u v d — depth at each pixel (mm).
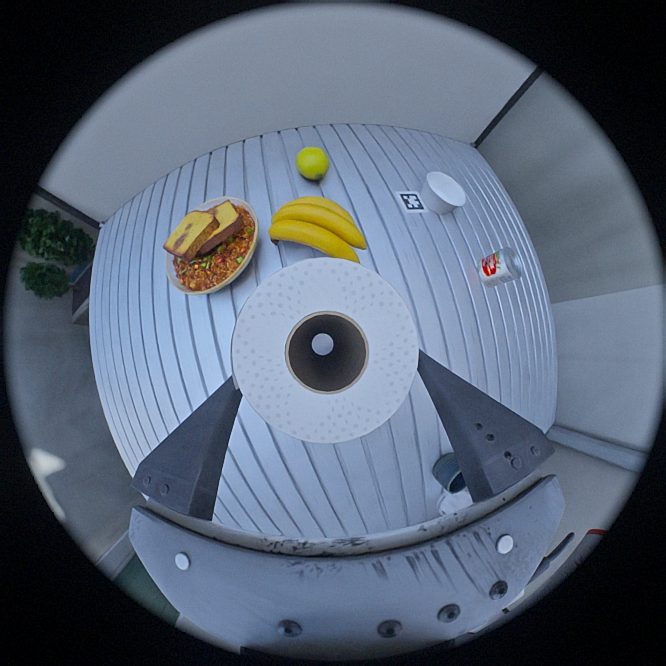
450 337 353
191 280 256
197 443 55
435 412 355
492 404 60
